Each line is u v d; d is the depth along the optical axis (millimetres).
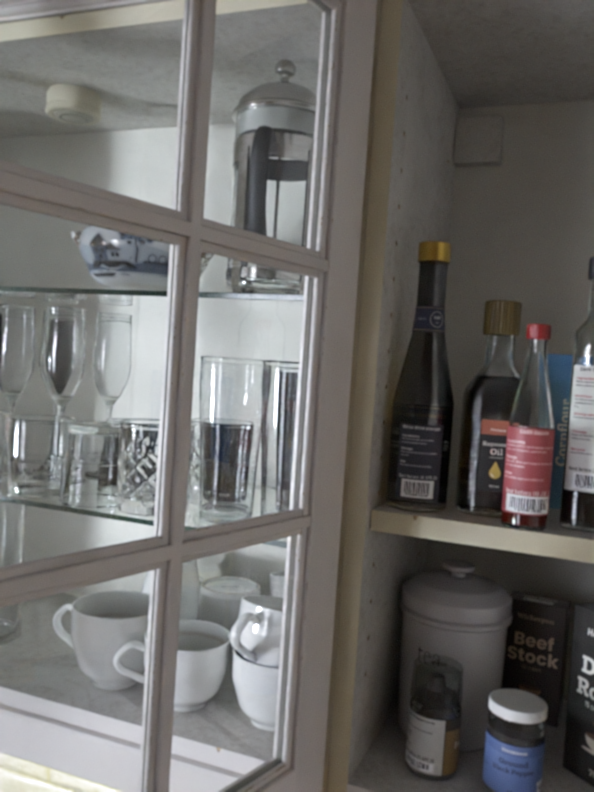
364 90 623
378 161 638
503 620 734
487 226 885
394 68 631
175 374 480
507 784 641
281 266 560
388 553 735
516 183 872
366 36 619
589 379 615
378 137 638
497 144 860
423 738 671
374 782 663
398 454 664
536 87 815
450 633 719
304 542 612
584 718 689
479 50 732
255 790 584
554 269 859
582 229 847
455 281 900
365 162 633
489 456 653
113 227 431
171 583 487
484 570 893
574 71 767
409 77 668
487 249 886
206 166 488
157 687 489
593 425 614
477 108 887
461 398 900
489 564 891
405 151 676
